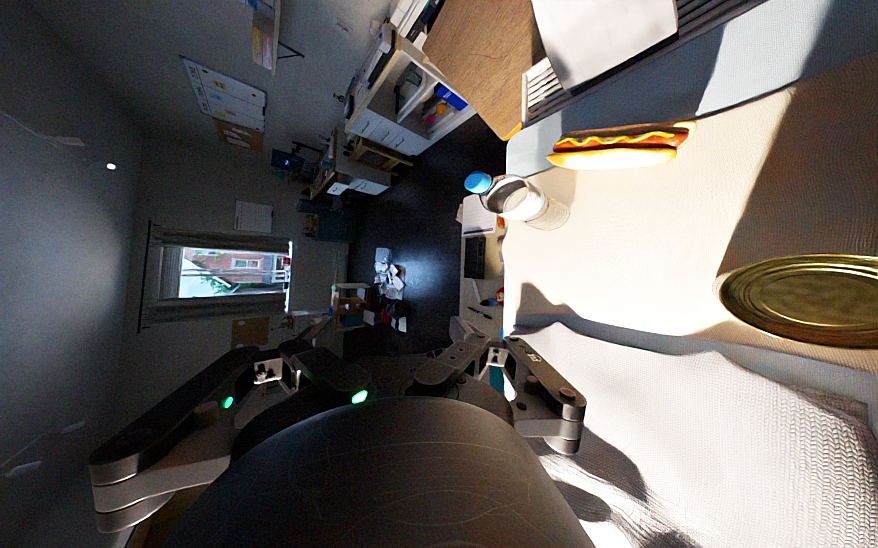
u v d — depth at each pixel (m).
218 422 0.066
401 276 2.494
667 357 0.242
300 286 3.594
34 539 1.517
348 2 1.283
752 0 0.231
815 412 0.168
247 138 2.638
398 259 2.583
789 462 0.171
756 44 0.216
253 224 3.214
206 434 0.062
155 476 0.052
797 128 0.197
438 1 1.006
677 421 0.231
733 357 0.216
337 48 1.551
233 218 3.072
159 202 2.656
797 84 0.198
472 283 1.075
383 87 1.759
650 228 0.267
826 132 0.186
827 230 0.183
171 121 2.368
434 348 1.969
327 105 2.093
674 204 0.253
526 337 0.344
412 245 2.361
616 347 0.278
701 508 0.211
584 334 0.315
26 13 1.299
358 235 3.715
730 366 0.206
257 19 1.280
